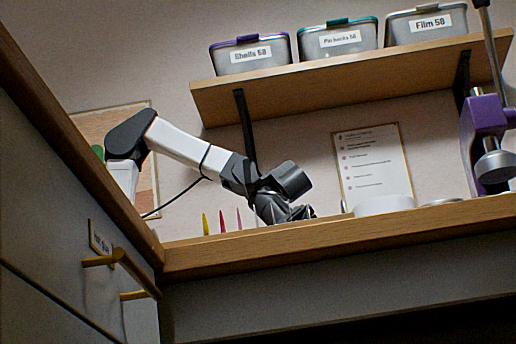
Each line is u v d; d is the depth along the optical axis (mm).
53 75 2006
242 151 1864
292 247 1036
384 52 1695
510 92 1844
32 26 2073
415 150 1816
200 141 1586
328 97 1826
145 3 2059
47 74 2010
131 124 1588
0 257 526
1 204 541
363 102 1872
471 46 1698
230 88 1730
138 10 2053
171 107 1931
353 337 1607
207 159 1566
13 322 526
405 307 1036
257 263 1053
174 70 1971
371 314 1039
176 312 1068
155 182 1855
